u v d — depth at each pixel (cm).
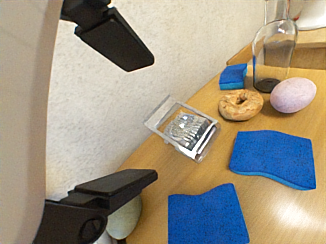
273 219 10.8
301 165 10.6
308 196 10.6
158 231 14.4
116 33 5.1
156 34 20.4
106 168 25.9
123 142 26.4
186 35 24.5
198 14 23.7
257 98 18.7
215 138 20.3
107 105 20.6
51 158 17.4
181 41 24.5
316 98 16.9
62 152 18.3
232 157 14.5
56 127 16.3
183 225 11.6
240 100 22.8
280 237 9.7
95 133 21.2
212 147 19.7
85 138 20.2
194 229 11.0
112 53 6.4
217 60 34.8
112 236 12.5
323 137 13.2
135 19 17.1
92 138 21.1
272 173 11.5
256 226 11.0
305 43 35.0
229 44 34.8
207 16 25.3
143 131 29.0
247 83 26.7
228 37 33.1
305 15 38.4
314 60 37.2
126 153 28.2
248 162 13.2
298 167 10.6
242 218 10.1
